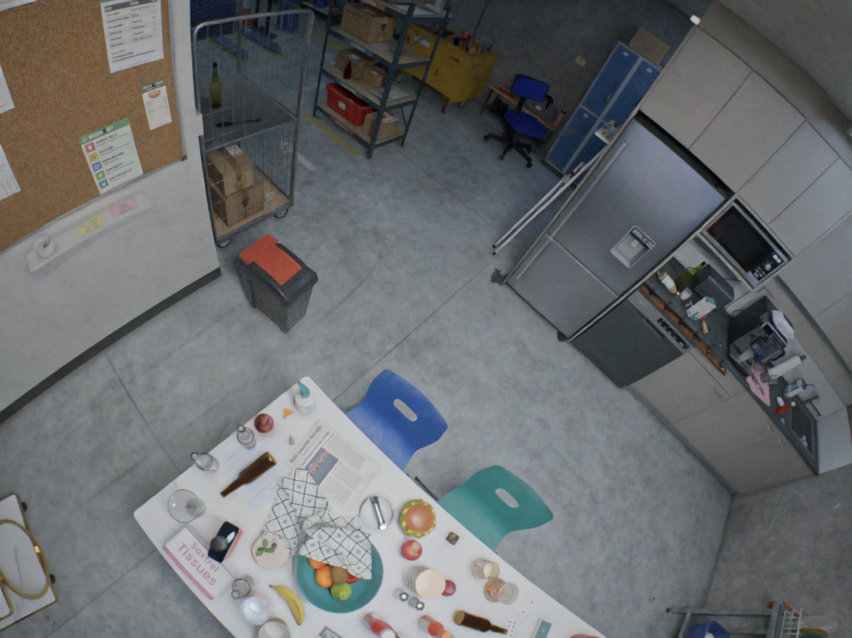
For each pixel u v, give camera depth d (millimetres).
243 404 1946
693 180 1663
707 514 2329
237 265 1930
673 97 1554
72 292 1398
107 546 1271
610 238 2186
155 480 1554
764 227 1699
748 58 1198
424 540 1194
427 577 1008
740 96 1314
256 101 2090
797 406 2148
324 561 986
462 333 2666
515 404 2461
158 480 1560
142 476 1539
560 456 2325
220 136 1819
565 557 1921
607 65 3289
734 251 1806
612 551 2002
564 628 1087
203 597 868
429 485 1999
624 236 2113
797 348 2076
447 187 3580
